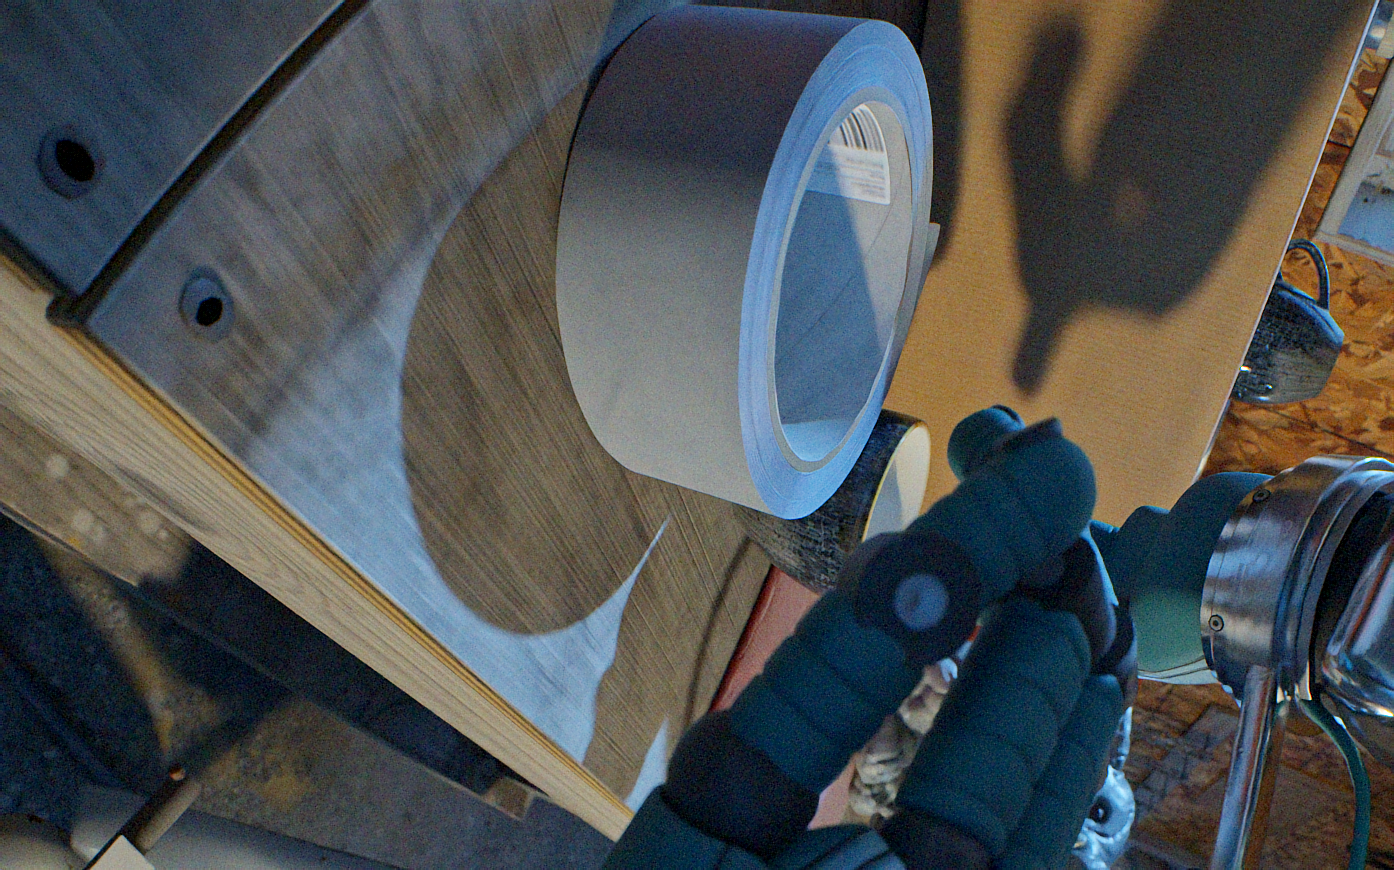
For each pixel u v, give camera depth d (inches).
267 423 4.38
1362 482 5.96
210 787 45.87
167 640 39.59
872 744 23.05
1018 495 3.14
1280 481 6.49
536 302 5.89
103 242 3.11
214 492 5.50
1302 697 6.59
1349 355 37.25
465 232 4.99
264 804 50.31
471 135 4.63
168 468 5.42
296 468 4.70
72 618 34.32
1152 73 8.28
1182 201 9.08
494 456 6.25
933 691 22.34
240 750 46.93
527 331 5.95
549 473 6.96
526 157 5.11
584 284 5.84
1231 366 10.06
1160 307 10.03
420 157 4.40
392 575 5.82
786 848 3.63
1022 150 9.50
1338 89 7.51
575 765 9.74
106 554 20.47
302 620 28.01
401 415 5.25
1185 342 10.17
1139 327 10.32
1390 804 74.77
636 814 3.71
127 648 37.63
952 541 3.14
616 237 5.53
